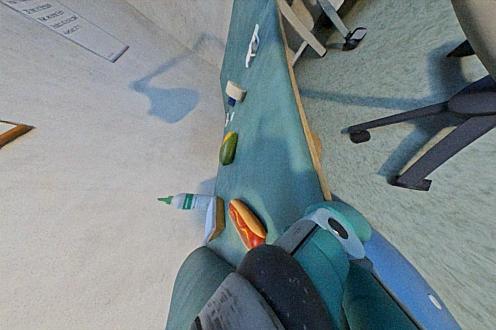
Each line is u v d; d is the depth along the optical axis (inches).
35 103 22.26
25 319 15.79
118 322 17.29
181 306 8.76
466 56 18.08
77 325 16.43
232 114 26.65
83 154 21.53
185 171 27.38
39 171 19.35
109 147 23.21
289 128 7.37
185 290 10.02
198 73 43.54
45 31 27.43
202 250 16.89
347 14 34.07
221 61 48.87
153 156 25.67
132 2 40.38
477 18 8.52
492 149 15.21
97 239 18.62
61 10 30.24
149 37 39.12
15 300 15.92
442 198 16.13
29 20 27.18
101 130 23.84
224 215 15.26
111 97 27.04
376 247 12.26
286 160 6.74
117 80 29.15
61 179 19.65
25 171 19.02
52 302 16.36
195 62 45.15
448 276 15.46
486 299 14.43
